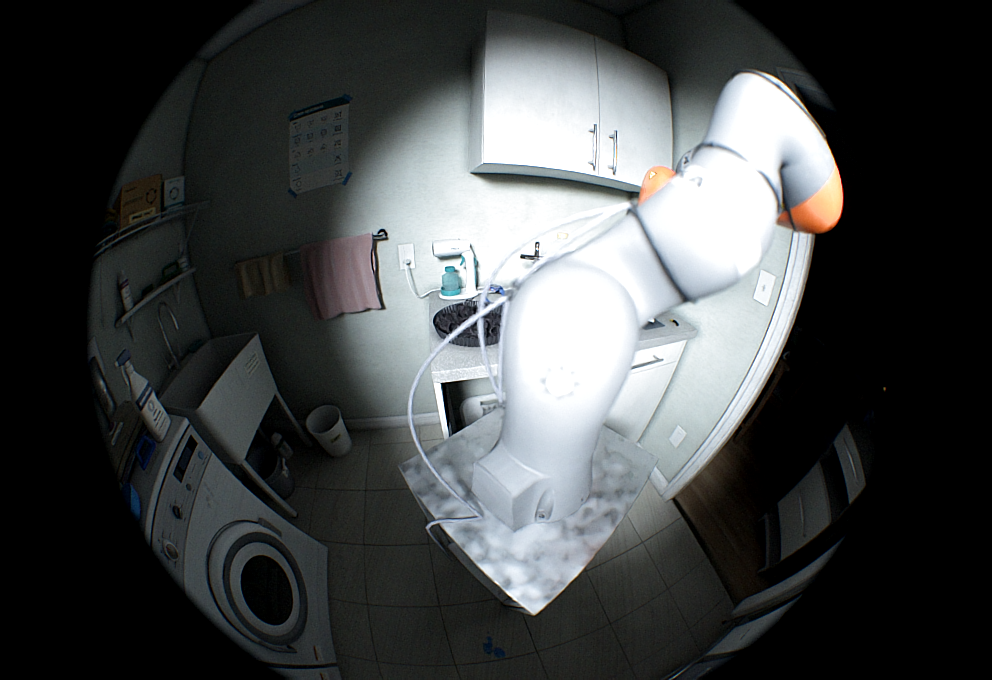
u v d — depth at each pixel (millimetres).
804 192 89
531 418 268
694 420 887
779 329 474
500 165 744
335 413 1319
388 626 454
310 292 941
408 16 452
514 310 271
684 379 963
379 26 450
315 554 610
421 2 404
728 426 687
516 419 296
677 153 758
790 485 640
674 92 594
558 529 374
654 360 862
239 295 817
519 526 375
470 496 444
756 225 129
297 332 1079
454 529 377
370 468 1231
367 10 354
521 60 513
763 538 464
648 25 413
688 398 934
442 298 1065
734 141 114
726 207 141
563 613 558
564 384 226
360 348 1217
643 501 1023
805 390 1120
